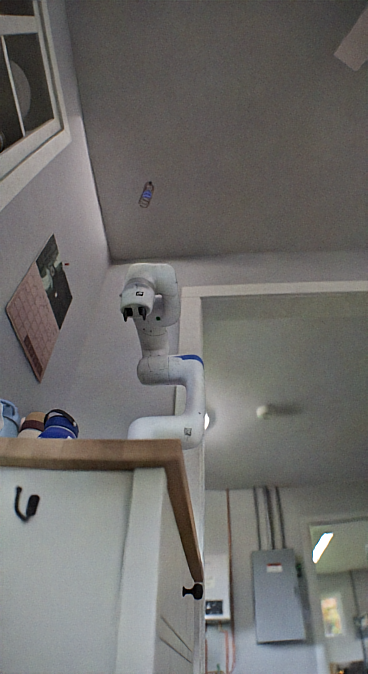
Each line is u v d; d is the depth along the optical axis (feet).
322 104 5.115
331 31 4.420
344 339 8.145
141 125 5.382
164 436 2.801
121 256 6.880
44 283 3.959
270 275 6.239
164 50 4.674
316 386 9.138
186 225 6.484
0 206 2.968
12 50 3.677
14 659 0.969
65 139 4.416
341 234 6.530
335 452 11.127
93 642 1.025
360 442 10.805
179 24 4.440
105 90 5.025
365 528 15.552
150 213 6.339
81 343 5.155
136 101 5.145
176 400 4.380
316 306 5.894
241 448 10.889
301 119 5.281
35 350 3.693
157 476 1.452
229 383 9.060
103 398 4.535
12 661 0.964
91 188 5.724
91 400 4.520
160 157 5.714
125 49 4.652
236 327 7.948
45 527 1.330
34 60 3.776
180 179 5.952
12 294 3.305
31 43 3.645
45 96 3.978
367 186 5.927
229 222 6.440
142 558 1.213
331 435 10.520
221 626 9.017
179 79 4.944
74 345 4.881
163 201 6.199
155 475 1.456
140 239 6.659
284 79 4.908
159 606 1.152
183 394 4.440
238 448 10.889
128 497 1.420
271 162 5.743
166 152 5.662
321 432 10.411
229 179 5.944
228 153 5.666
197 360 3.332
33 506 1.384
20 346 3.428
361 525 15.268
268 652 8.705
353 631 17.646
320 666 8.222
